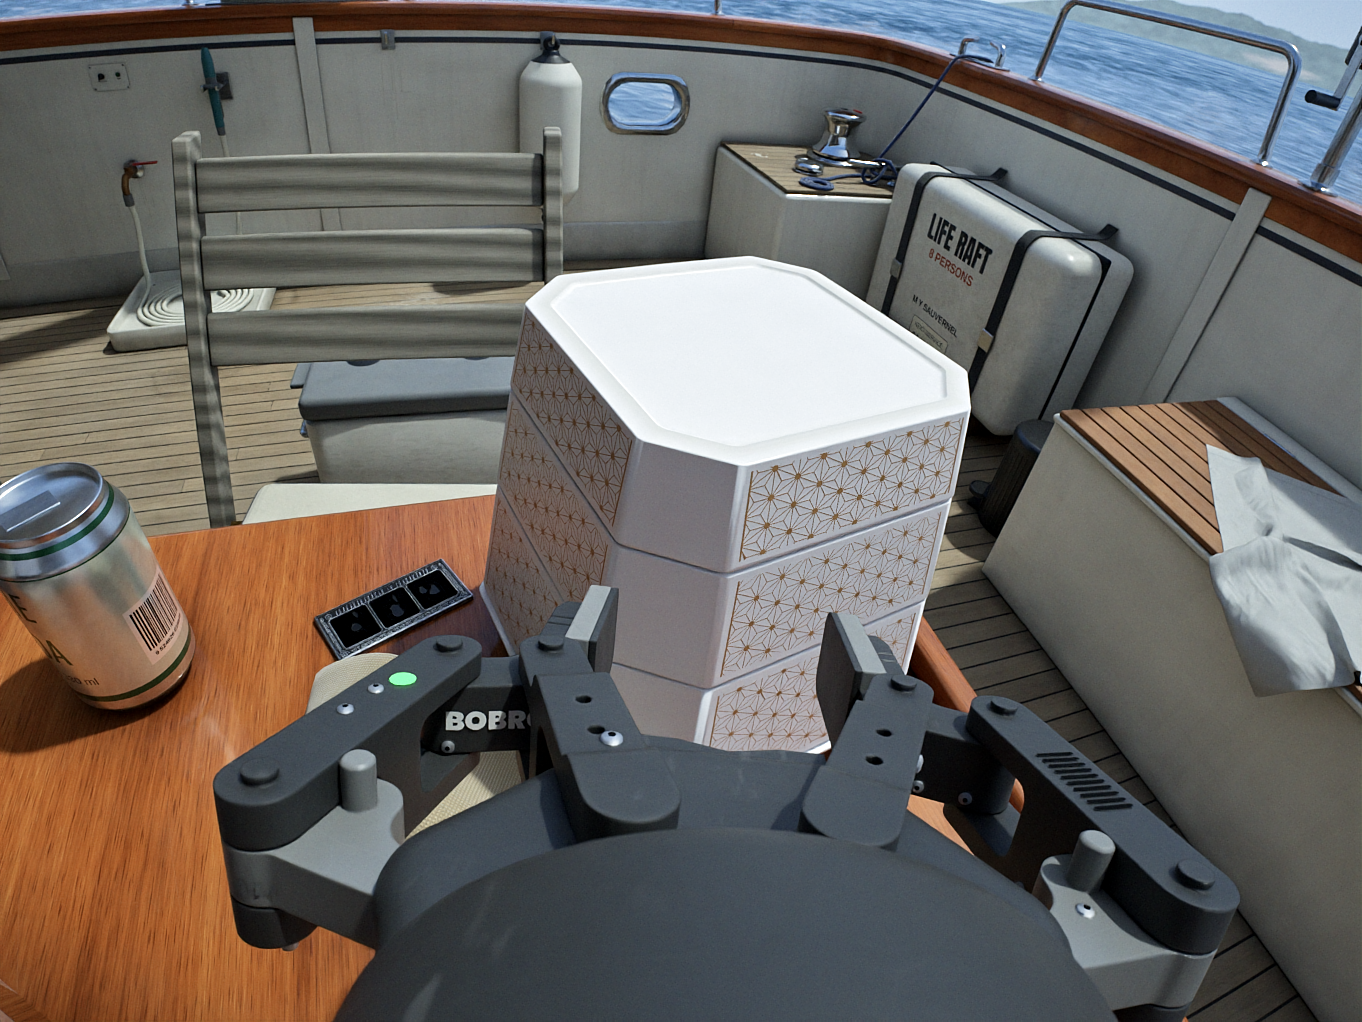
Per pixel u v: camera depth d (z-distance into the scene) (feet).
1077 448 4.206
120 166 6.547
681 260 9.150
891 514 0.872
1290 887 3.080
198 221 2.491
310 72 6.579
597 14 6.993
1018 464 5.172
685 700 0.888
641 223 8.774
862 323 1.015
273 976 0.848
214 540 1.422
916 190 6.585
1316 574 3.216
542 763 0.379
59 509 0.905
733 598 0.803
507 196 2.691
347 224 7.731
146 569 1.019
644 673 0.884
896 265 7.056
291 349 2.677
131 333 6.342
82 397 5.819
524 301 7.841
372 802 0.314
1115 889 0.296
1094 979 0.261
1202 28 4.688
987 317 5.984
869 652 0.504
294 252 2.586
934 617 4.838
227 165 2.450
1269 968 3.142
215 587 1.329
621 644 0.867
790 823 0.307
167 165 6.704
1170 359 5.262
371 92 6.912
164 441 5.457
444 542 1.489
